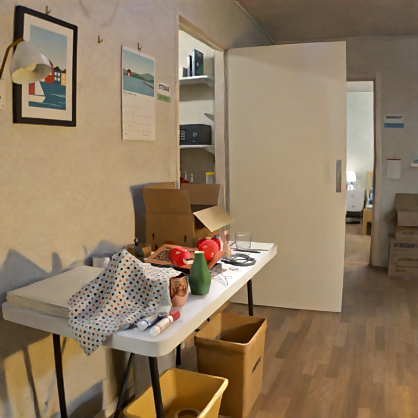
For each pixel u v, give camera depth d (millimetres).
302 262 3074
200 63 3819
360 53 4123
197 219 1901
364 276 3960
